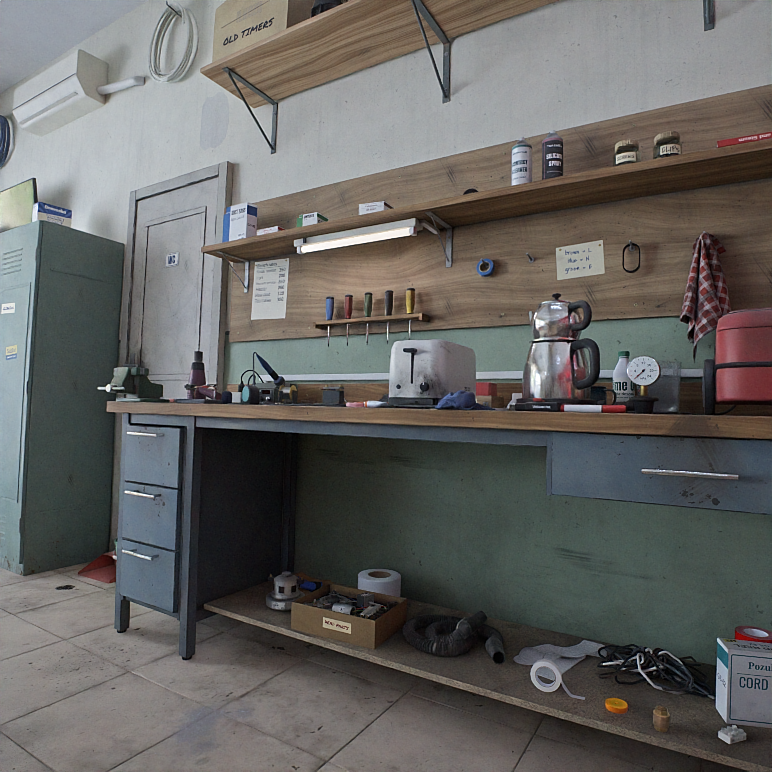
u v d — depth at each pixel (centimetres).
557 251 179.0
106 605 228.3
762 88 150.9
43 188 364.9
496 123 195.5
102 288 297.9
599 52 177.8
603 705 126.7
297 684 168.1
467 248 196.0
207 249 237.7
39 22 333.5
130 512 197.7
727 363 105.1
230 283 262.1
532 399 128.2
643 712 123.7
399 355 145.6
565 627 172.8
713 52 160.0
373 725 147.0
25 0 314.1
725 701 119.8
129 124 315.9
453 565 194.0
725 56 158.3
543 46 187.9
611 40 175.9
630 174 150.9
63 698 153.7
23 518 261.9
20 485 262.7
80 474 286.7
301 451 233.1
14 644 186.7
